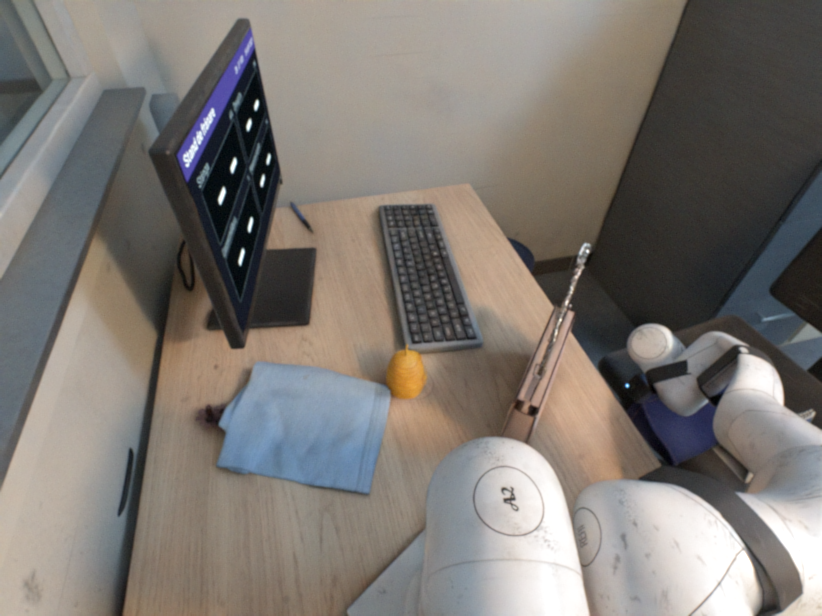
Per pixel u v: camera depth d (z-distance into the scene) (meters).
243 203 0.668
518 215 1.787
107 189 0.643
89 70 0.840
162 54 1.124
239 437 0.639
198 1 1.070
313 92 1.276
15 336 0.444
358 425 0.664
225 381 0.726
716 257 1.411
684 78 1.411
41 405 0.464
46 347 0.439
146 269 0.822
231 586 0.526
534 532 0.263
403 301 0.831
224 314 0.592
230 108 0.628
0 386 0.403
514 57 1.351
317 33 1.178
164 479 0.613
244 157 0.685
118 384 0.637
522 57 1.357
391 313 0.837
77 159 0.693
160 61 1.133
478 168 1.589
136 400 0.685
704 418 0.957
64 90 0.786
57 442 0.479
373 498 0.599
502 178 1.644
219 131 0.577
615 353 1.124
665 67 1.473
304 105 1.294
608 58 1.428
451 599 0.252
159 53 1.121
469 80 1.364
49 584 0.429
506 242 0.992
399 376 0.676
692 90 1.391
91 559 0.501
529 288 0.889
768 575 0.283
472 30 1.269
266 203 0.812
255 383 0.705
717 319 1.211
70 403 0.514
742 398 0.569
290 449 0.639
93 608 0.489
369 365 0.752
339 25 1.178
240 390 0.714
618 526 0.296
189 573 0.534
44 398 0.470
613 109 1.562
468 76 1.355
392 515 0.584
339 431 0.656
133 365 0.696
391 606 0.504
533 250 1.946
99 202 0.612
